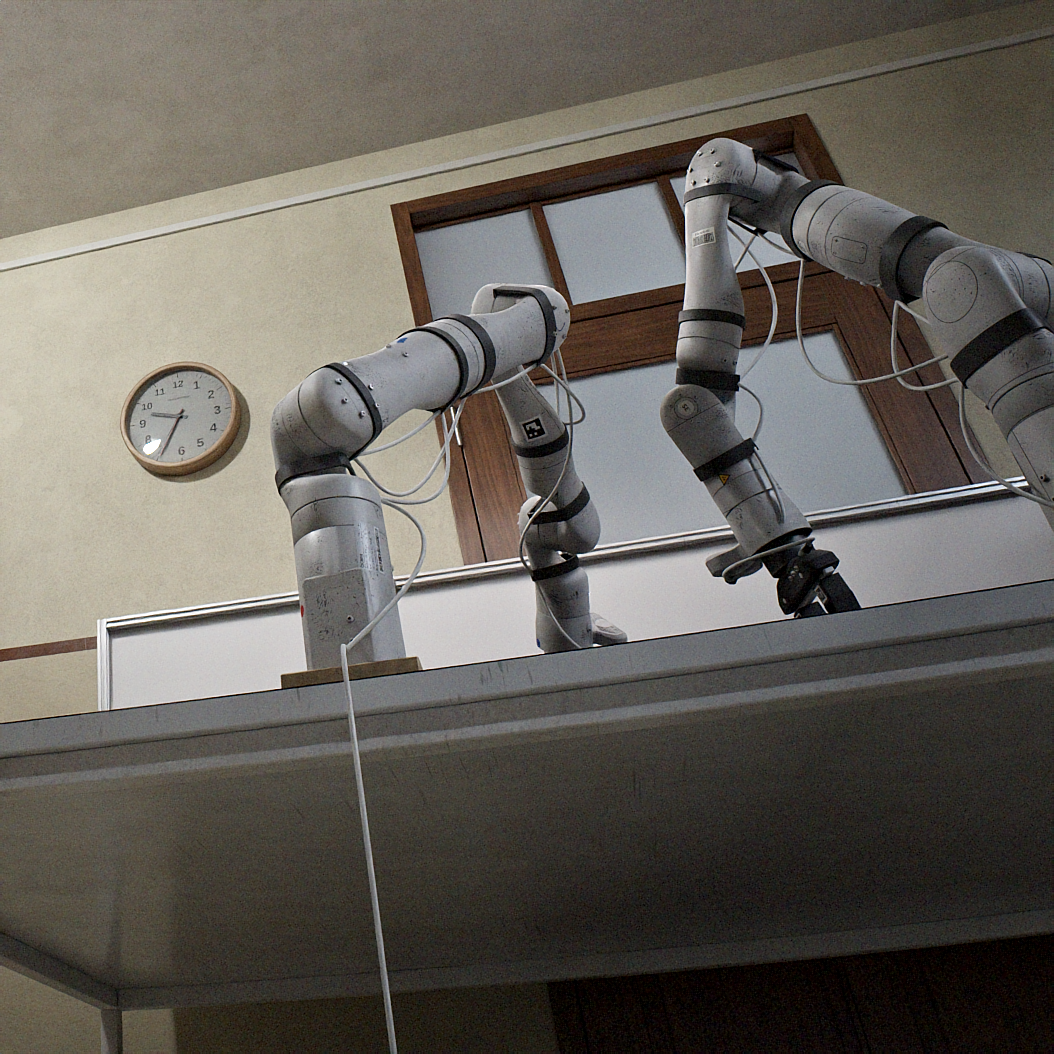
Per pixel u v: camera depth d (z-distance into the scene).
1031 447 1.035
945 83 2.932
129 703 2.461
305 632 1.152
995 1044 1.841
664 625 2.215
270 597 2.480
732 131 3.048
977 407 2.447
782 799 1.263
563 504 1.622
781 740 1.116
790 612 1.372
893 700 1.040
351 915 1.657
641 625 2.228
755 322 2.723
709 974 2.029
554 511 1.628
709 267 1.487
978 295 1.110
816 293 2.715
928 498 2.174
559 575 1.654
